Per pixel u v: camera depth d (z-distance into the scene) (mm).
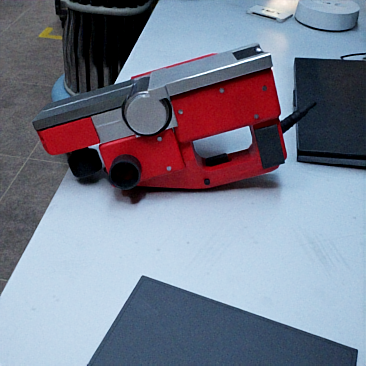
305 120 826
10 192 1787
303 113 659
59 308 531
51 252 593
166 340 503
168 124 628
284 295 562
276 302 554
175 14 1251
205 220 654
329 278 586
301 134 792
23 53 2702
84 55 1731
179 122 627
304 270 594
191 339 506
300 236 640
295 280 581
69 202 666
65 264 580
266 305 550
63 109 634
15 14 3144
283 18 1244
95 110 616
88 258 589
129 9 1644
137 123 610
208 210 670
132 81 673
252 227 648
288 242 630
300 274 589
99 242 611
